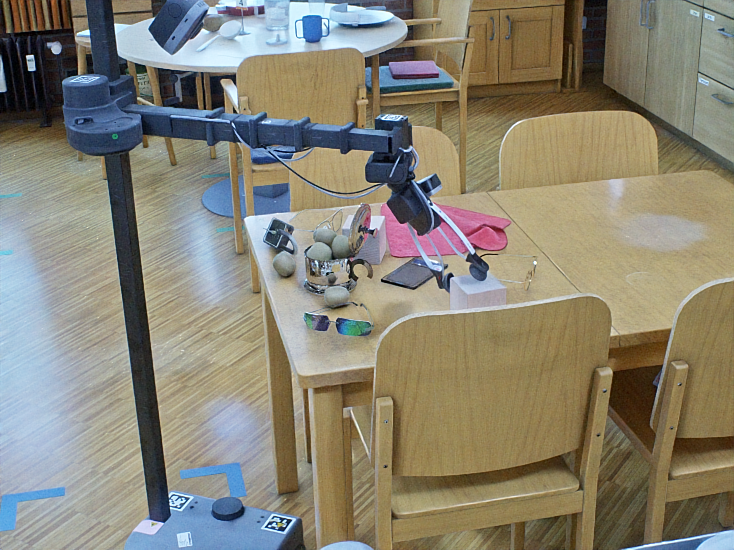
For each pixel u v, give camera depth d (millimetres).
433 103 6282
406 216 2095
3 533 2836
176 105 6219
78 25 5754
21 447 3197
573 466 2601
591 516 2199
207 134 2092
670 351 2063
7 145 5788
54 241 4590
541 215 2680
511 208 2726
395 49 6527
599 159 2962
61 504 2944
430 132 2852
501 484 2179
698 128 5264
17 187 5198
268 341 2774
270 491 2976
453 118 6011
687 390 2108
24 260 4420
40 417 3344
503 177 2887
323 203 2848
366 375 2037
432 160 2871
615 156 2963
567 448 2131
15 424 3311
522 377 1989
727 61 4940
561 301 1926
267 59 3721
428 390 1973
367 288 2334
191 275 4249
